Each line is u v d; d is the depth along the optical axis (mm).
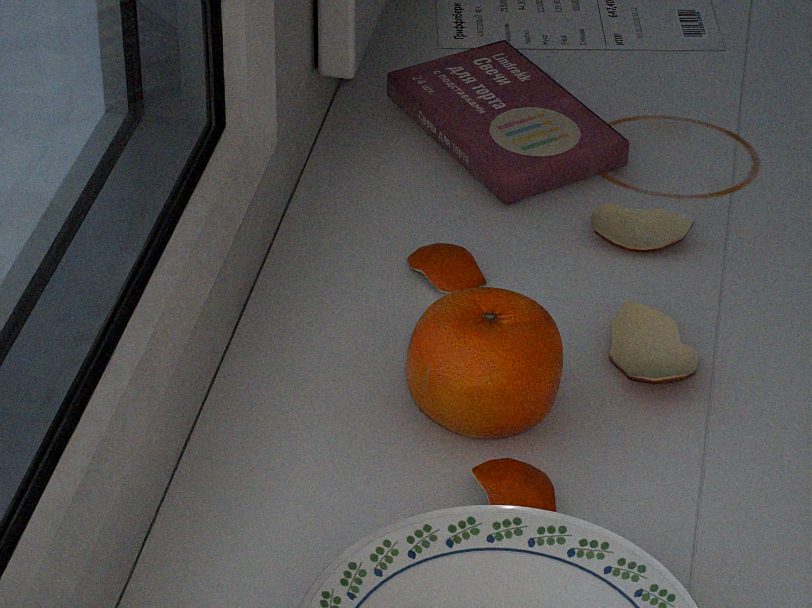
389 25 1030
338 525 728
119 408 688
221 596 698
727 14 1047
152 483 720
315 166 921
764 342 821
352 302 838
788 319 834
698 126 956
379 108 964
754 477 754
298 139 899
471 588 693
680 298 845
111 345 703
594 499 742
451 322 753
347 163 924
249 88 819
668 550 721
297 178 909
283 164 874
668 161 931
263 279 849
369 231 880
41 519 638
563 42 1018
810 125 959
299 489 744
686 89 984
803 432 776
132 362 705
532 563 697
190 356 751
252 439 766
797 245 878
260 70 819
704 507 740
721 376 803
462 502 740
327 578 679
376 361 806
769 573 713
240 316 831
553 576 694
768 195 909
